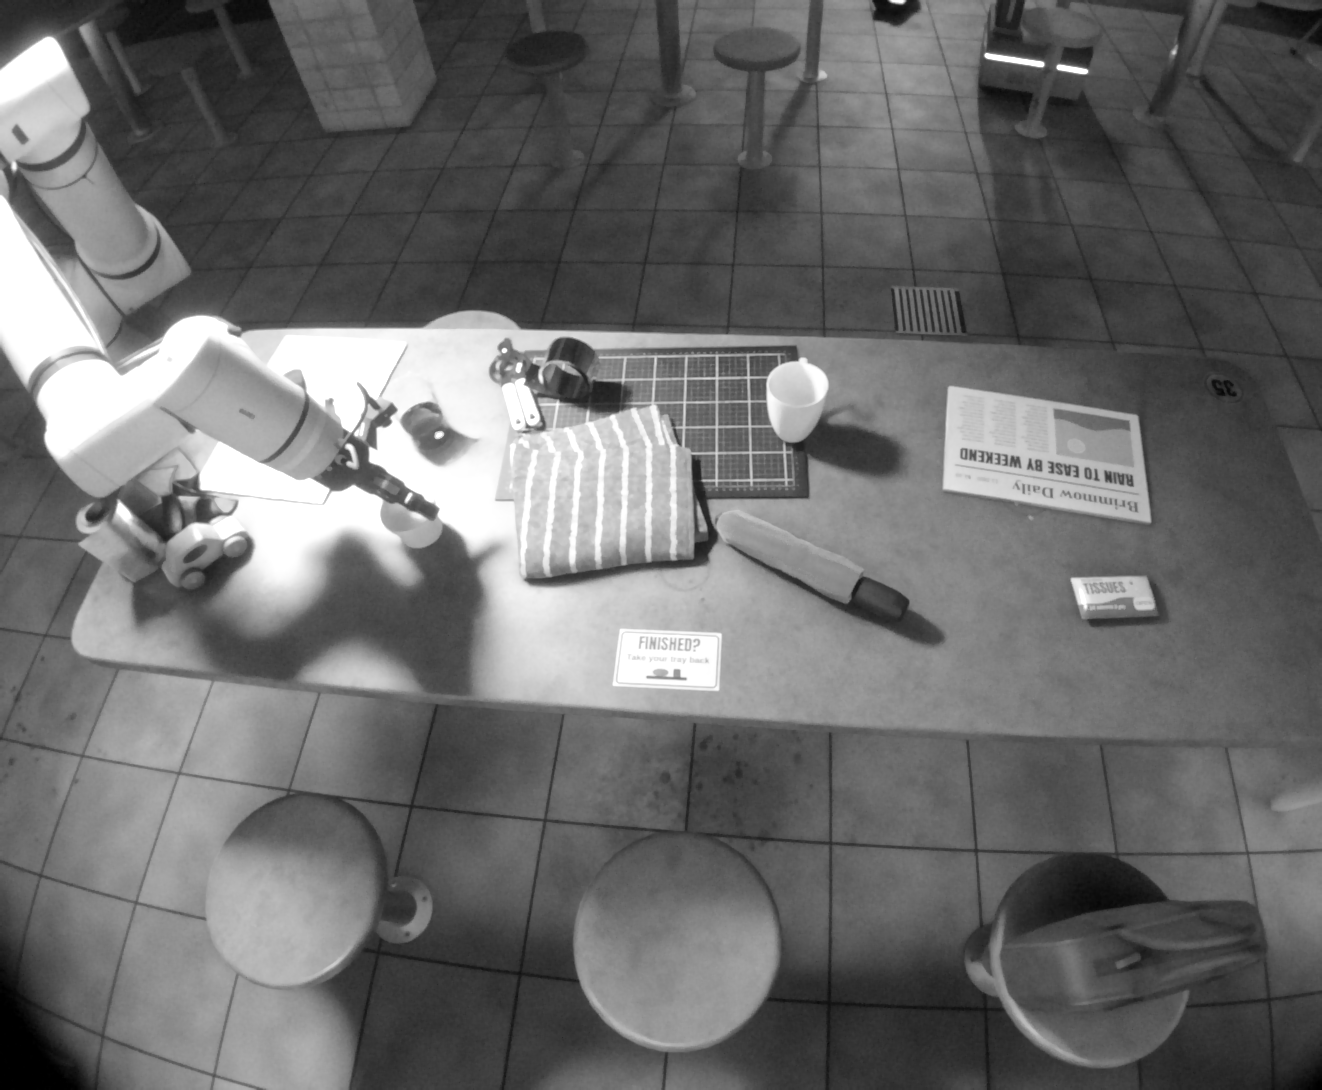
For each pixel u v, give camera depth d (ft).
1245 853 4.594
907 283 7.702
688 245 8.182
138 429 2.523
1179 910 2.683
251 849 3.545
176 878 4.801
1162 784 4.891
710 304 7.648
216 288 8.271
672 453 3.404
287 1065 4.172
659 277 7.911
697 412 3.648
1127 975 2.521
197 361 2.254
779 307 7.580
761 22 11.235
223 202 9.284
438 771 5.187
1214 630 2.920
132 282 4.427
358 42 8.890
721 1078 4.119
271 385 2.492
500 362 3.907
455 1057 4.212
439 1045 4.250
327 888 3.445
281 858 3.525
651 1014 3.120
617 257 8.124
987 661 2.906
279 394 2.515
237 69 11.641
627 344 3.937
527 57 7.884
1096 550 3.149
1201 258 7.829
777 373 3.346
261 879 3.469
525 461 3.392
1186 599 3.002
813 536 3.249
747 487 3.393
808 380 3.400
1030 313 7.401
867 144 9.159
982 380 3.696
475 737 5.311
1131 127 9.334
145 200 9.524
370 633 3.087
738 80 10.184
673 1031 3.078
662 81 9.777
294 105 10.643
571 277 7.977
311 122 10.284
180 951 4.536
